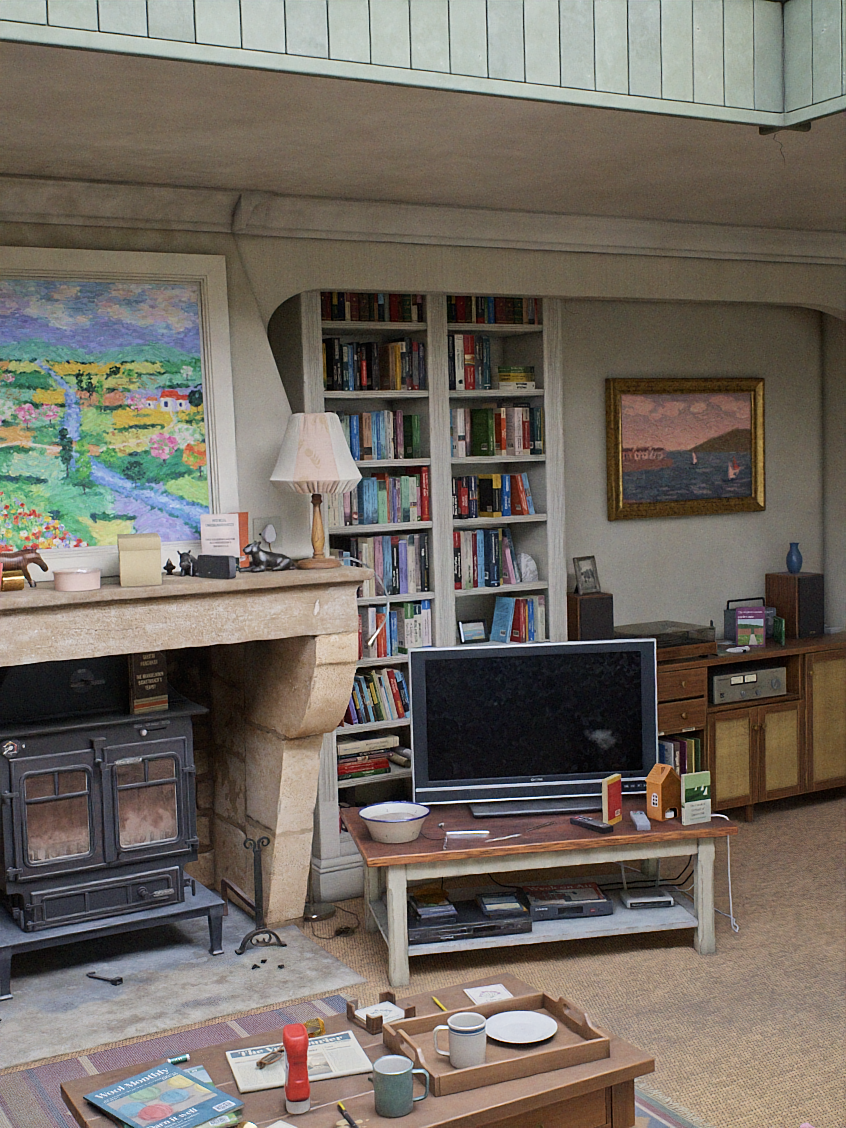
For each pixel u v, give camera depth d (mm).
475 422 5862
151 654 4888
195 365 4892
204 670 5610
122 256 4736
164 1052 4190
